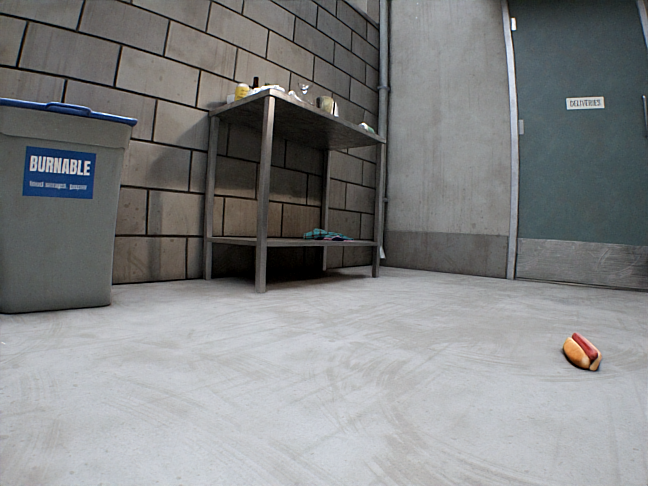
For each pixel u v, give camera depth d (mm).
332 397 505
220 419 416
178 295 1191
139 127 1306
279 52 1868
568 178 1882
